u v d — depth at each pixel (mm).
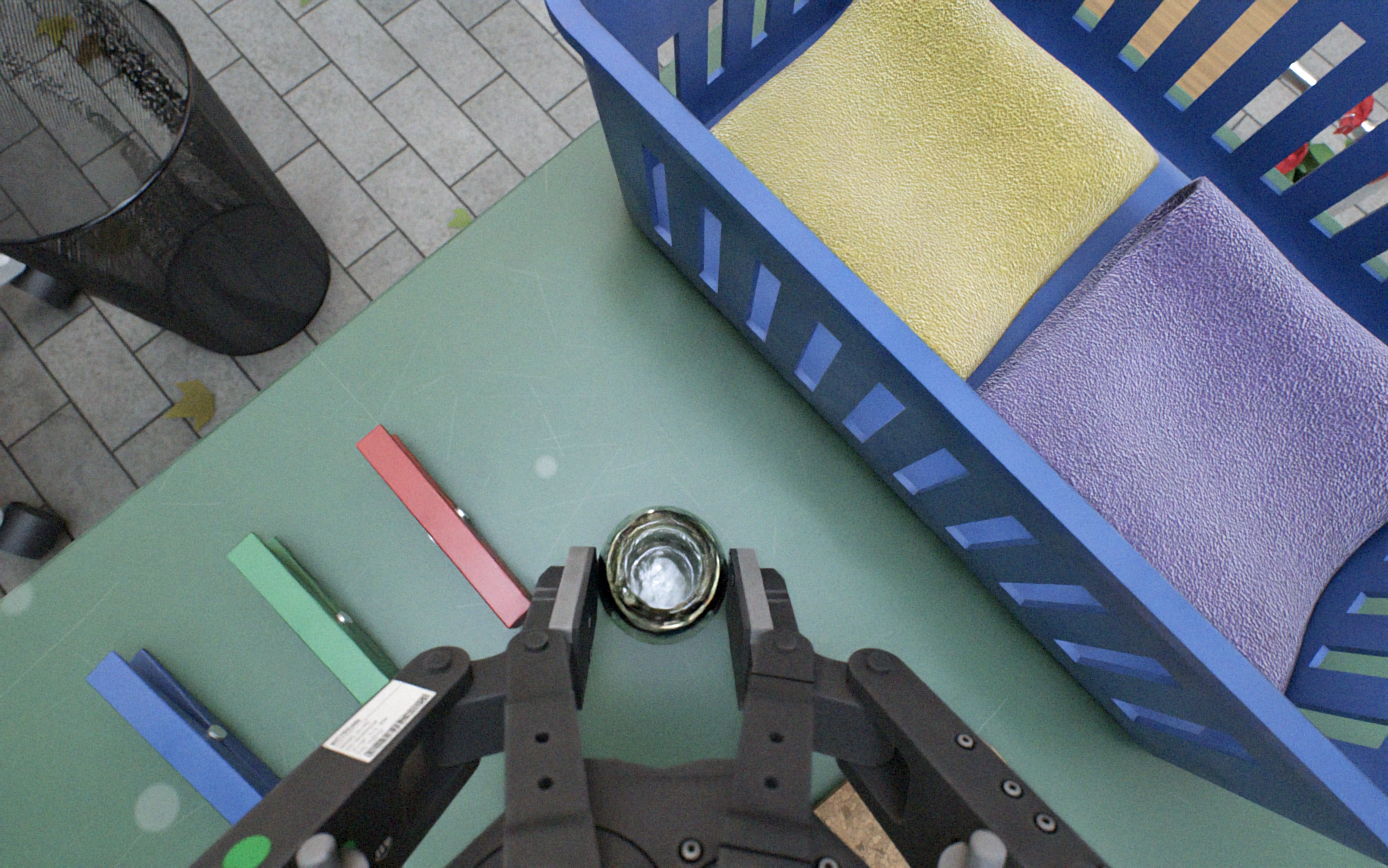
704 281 219
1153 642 148
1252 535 209
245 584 208
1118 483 208
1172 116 245
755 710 115
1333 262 237
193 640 203
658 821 102
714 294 220
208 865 92
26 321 961
